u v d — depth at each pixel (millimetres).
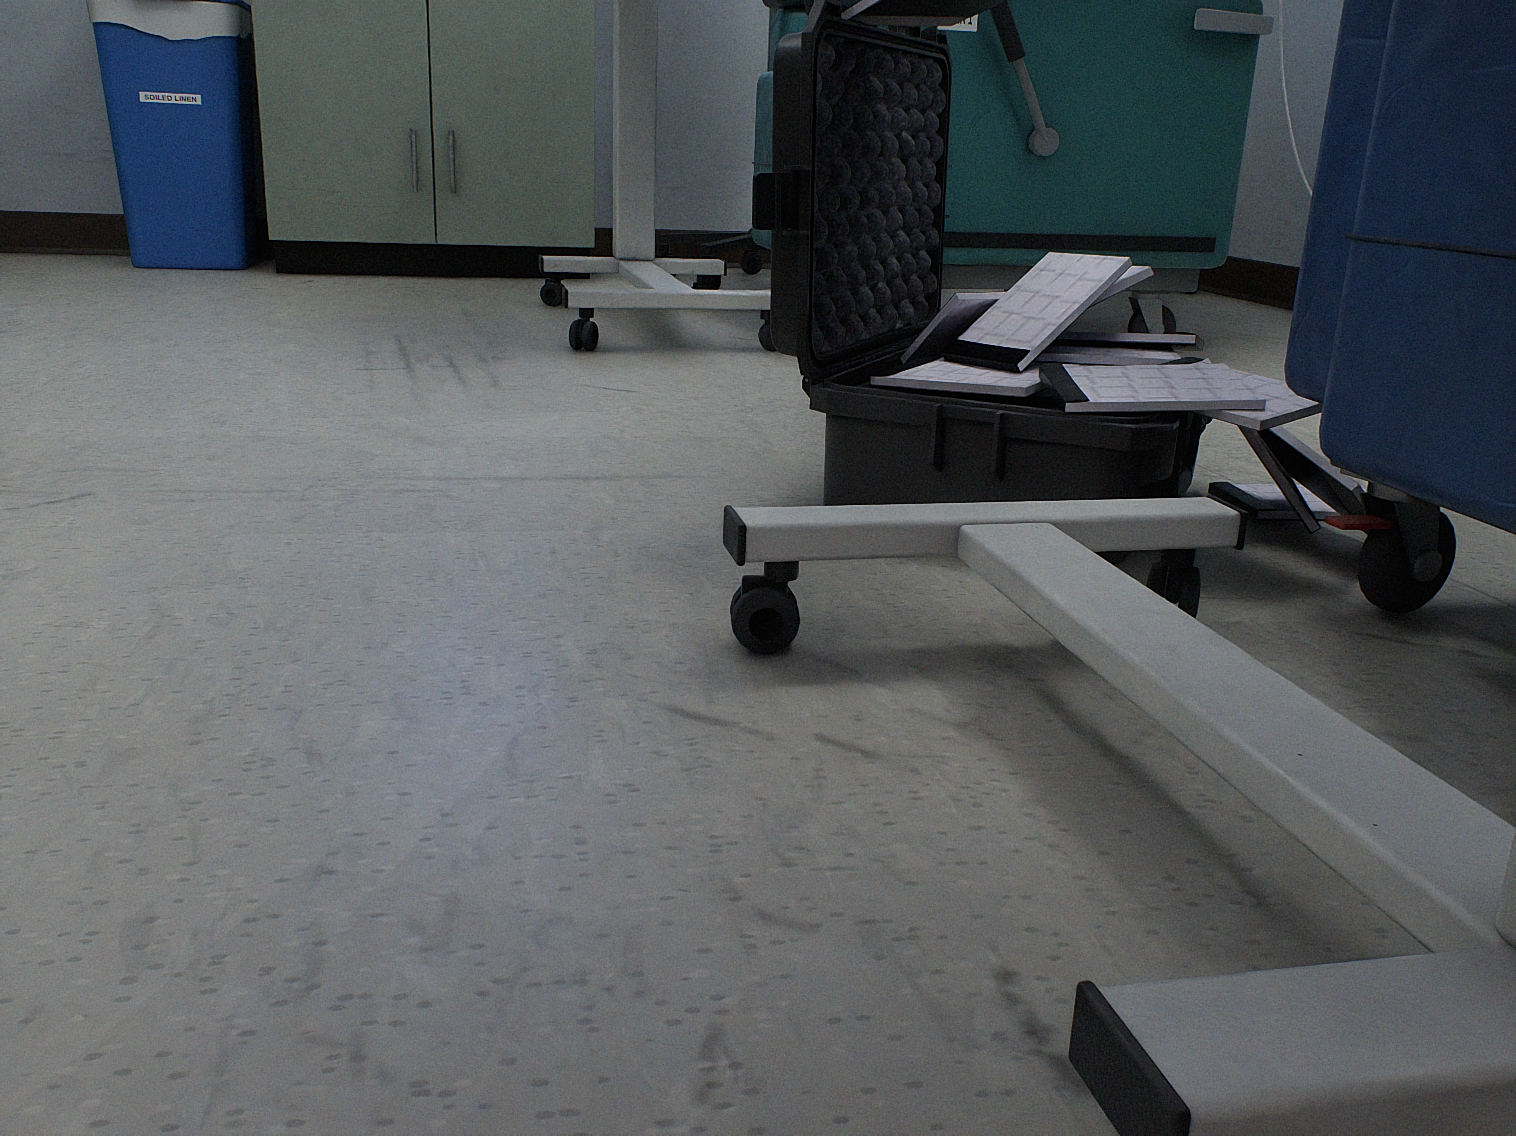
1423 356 872
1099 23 2154
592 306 2207
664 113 3578
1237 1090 380
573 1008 563
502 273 3264
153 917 616
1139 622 758
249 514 1241
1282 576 1181
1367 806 554
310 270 3166
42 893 632
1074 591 807
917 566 1168
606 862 676
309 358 2058
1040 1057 545
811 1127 501
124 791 728
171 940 599
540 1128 495
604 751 796
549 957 597
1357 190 1013
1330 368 968
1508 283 802
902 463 1234
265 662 907
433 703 853
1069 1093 525
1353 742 614
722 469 1480
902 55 1386
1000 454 1181
